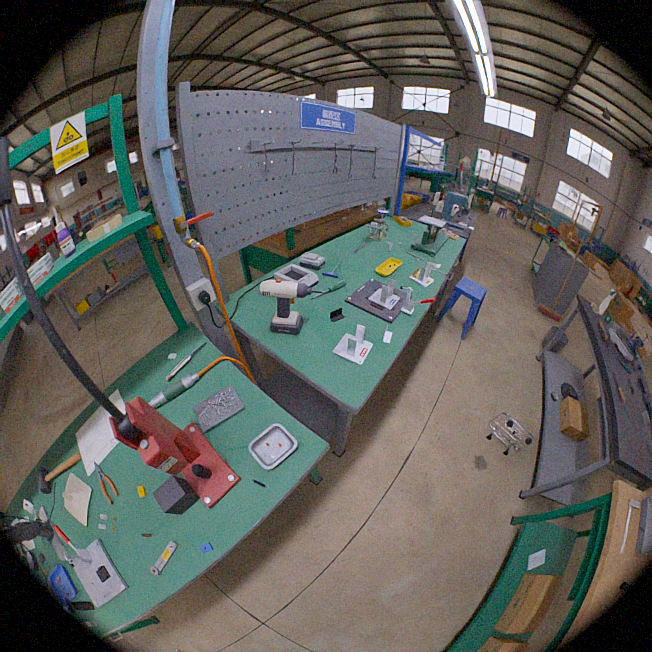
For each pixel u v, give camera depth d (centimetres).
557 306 226.3
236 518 35.3
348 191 123.6
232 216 74.0
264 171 73.7
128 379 58.1
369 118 99.3
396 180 163.7
